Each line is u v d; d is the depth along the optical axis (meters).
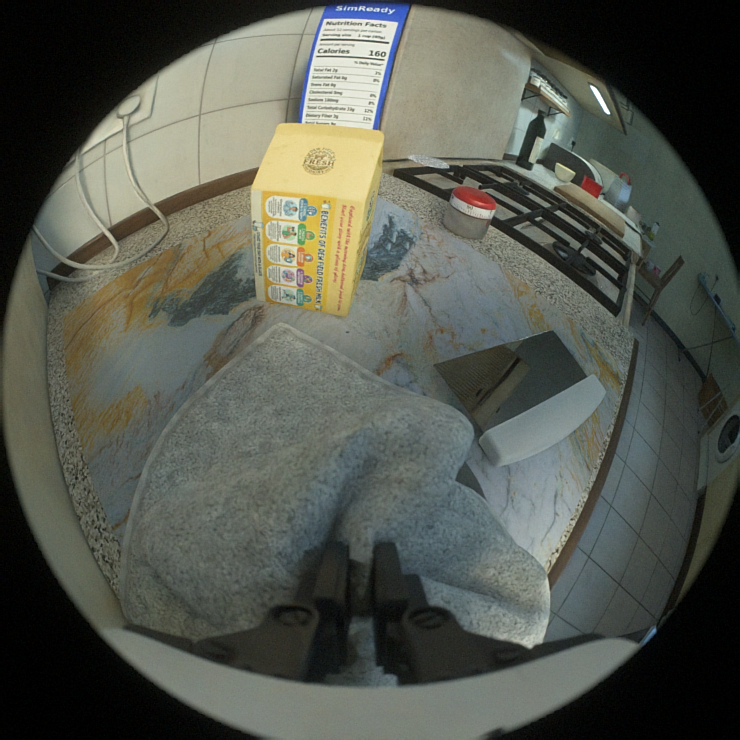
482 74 0.462
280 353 0.231
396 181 0.503
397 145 0.527
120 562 0.124
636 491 1.217
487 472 0.206
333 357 0.237
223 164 0.371
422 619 0.059
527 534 0.182
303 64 0.298
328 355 0.237
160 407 0.192
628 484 1.238
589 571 0.960
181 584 0.087
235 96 0.283
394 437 0.128
